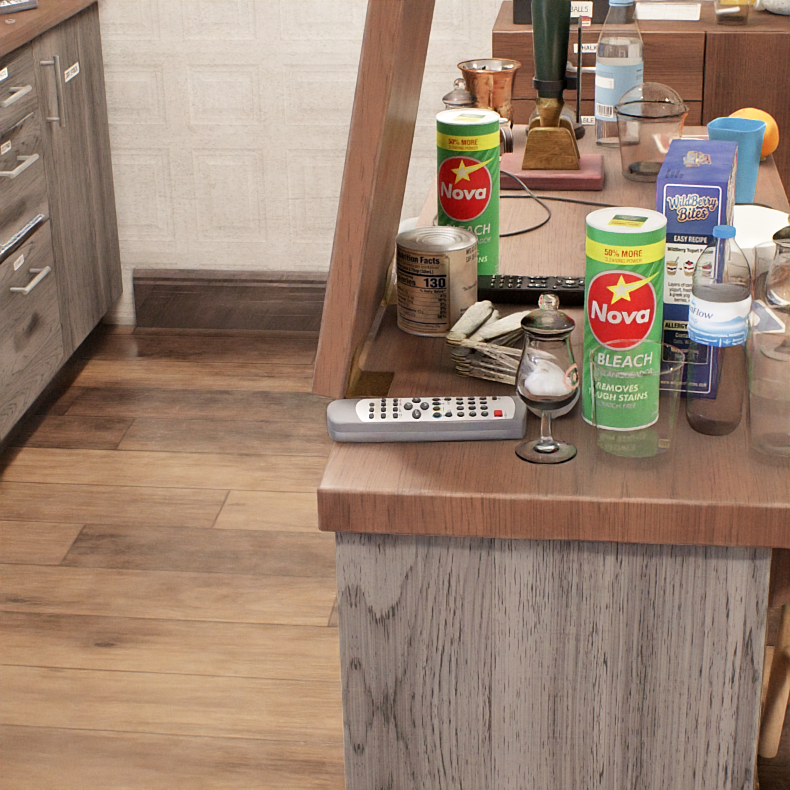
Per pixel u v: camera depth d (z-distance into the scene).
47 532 3.323
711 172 1.412
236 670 2.834
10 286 3.520
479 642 1.370
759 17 3.675
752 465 1.340
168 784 2.537
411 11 1.405
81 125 3.969
